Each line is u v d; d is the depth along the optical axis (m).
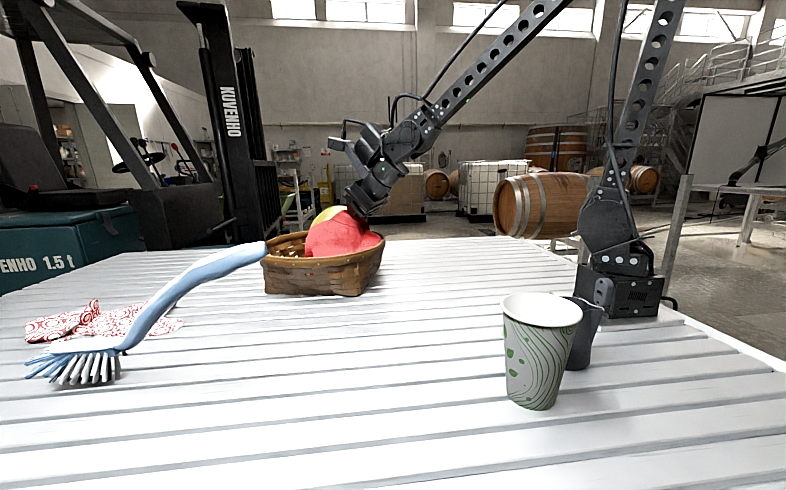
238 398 0.368
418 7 9.441
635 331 0.494
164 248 1.975
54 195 1.995
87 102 1.689
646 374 0.393
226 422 0.330
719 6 10.782
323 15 9.507
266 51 9.327
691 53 11.095
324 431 0.317
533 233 3.165
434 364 0.420
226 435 0.314
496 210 3.582
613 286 0.498
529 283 0.699
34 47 4.292
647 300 0.508
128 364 0.432
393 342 0.474
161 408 0.359
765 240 4.570
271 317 0.560
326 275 0.608
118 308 0.608
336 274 0.611
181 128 2.639
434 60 9.899
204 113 8.878
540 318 0.370
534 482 0.263
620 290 0.497
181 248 2.098
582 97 10.991
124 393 0.376
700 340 0.466
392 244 1.067
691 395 0.357
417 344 0.470
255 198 2.060
